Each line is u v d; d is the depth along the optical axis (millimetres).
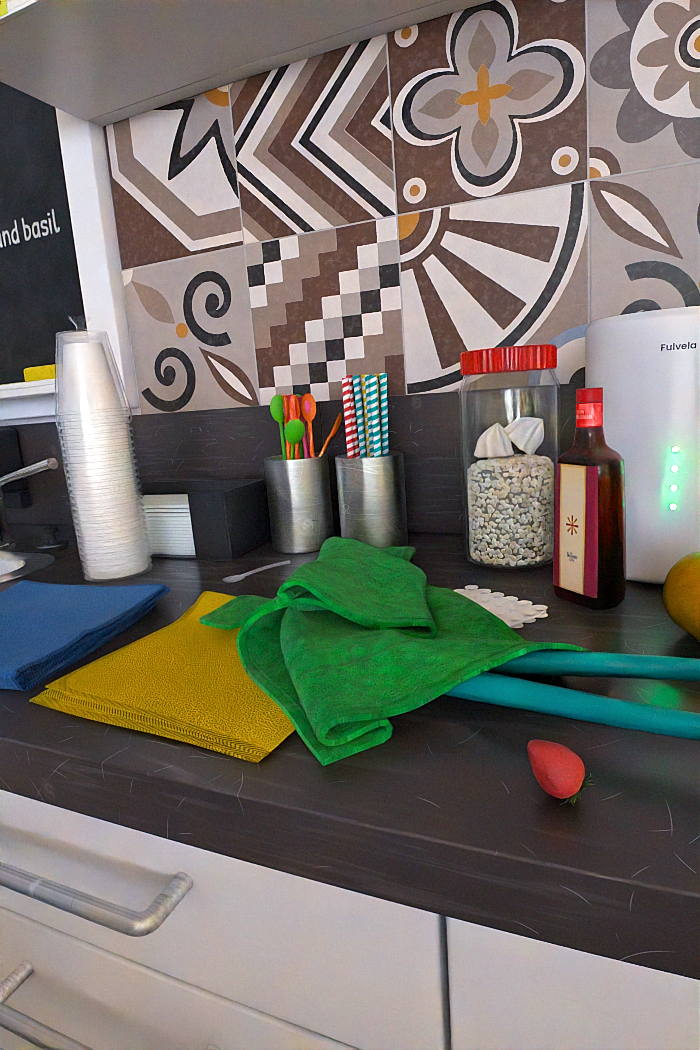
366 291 757
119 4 588
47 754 338
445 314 726
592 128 623
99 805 330
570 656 350
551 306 679
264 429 838
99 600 555
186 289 857
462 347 727
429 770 294
